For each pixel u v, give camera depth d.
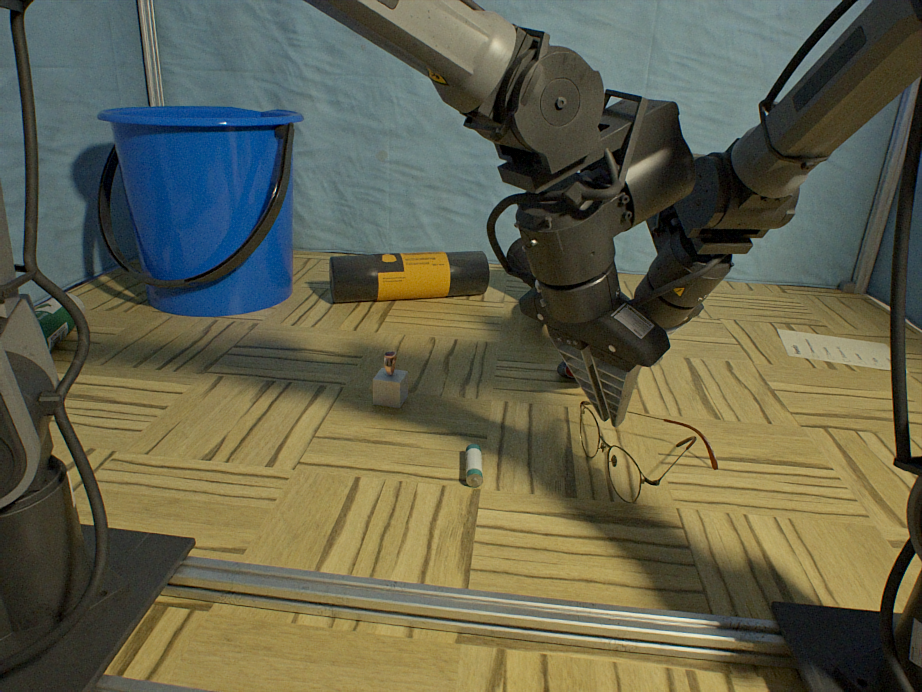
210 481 0.542
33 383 0.342
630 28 1.037
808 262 1.146
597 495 0.547
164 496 0.520
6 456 0.304
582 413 0.617
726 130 1.075
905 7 0.319
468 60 0.336
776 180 0.445
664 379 0.768
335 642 0.395
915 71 0.353
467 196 1.172
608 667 0.385
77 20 0.939
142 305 0.926
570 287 0.430
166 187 0.814
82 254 1.011
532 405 0.693
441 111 1.119
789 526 0.517
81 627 0.363
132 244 1.127
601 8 1.025
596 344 0.461
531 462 0.591
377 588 0.413
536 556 0.474
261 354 0.786
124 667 0.370
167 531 0.481
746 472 0.589
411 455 0.593
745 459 0.609
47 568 0.350
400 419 0.654
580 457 0.602
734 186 0.469
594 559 0.474
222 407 0.661
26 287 0.890
